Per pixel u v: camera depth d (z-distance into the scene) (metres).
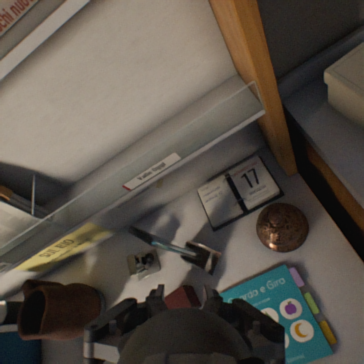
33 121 0.395
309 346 0.452
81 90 0.380
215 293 0.246
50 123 0.407
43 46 0.319
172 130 0.463
